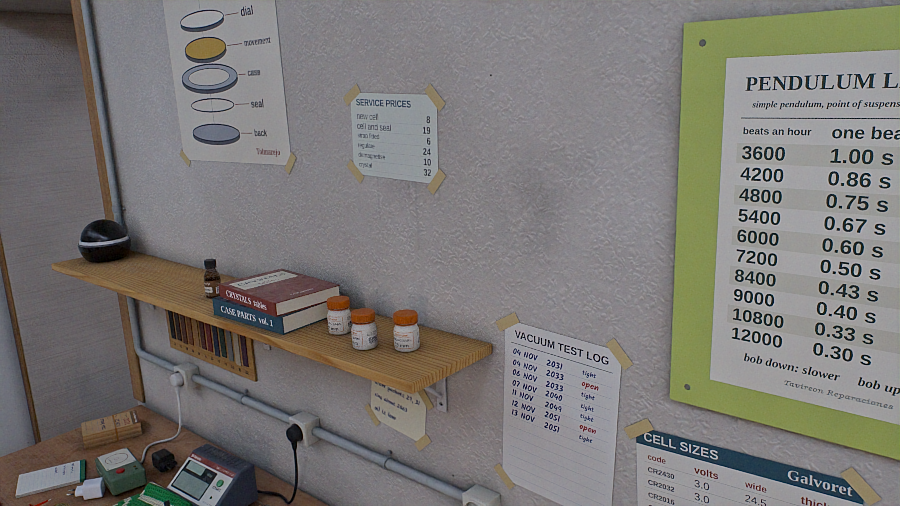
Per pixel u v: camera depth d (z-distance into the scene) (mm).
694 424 985
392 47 1204
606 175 993
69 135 2844
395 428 1408
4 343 2804
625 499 1087
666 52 902
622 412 1058
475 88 1109
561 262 1072
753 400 906
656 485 1044
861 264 792
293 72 1385
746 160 849
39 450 1903
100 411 3082
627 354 1031
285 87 1411
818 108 788
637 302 1003
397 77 1210
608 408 1071
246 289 1353
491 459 1255
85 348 2999
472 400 1255
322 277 1462
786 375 872
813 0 784
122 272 1761
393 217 1288
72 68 2821
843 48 761
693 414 983
